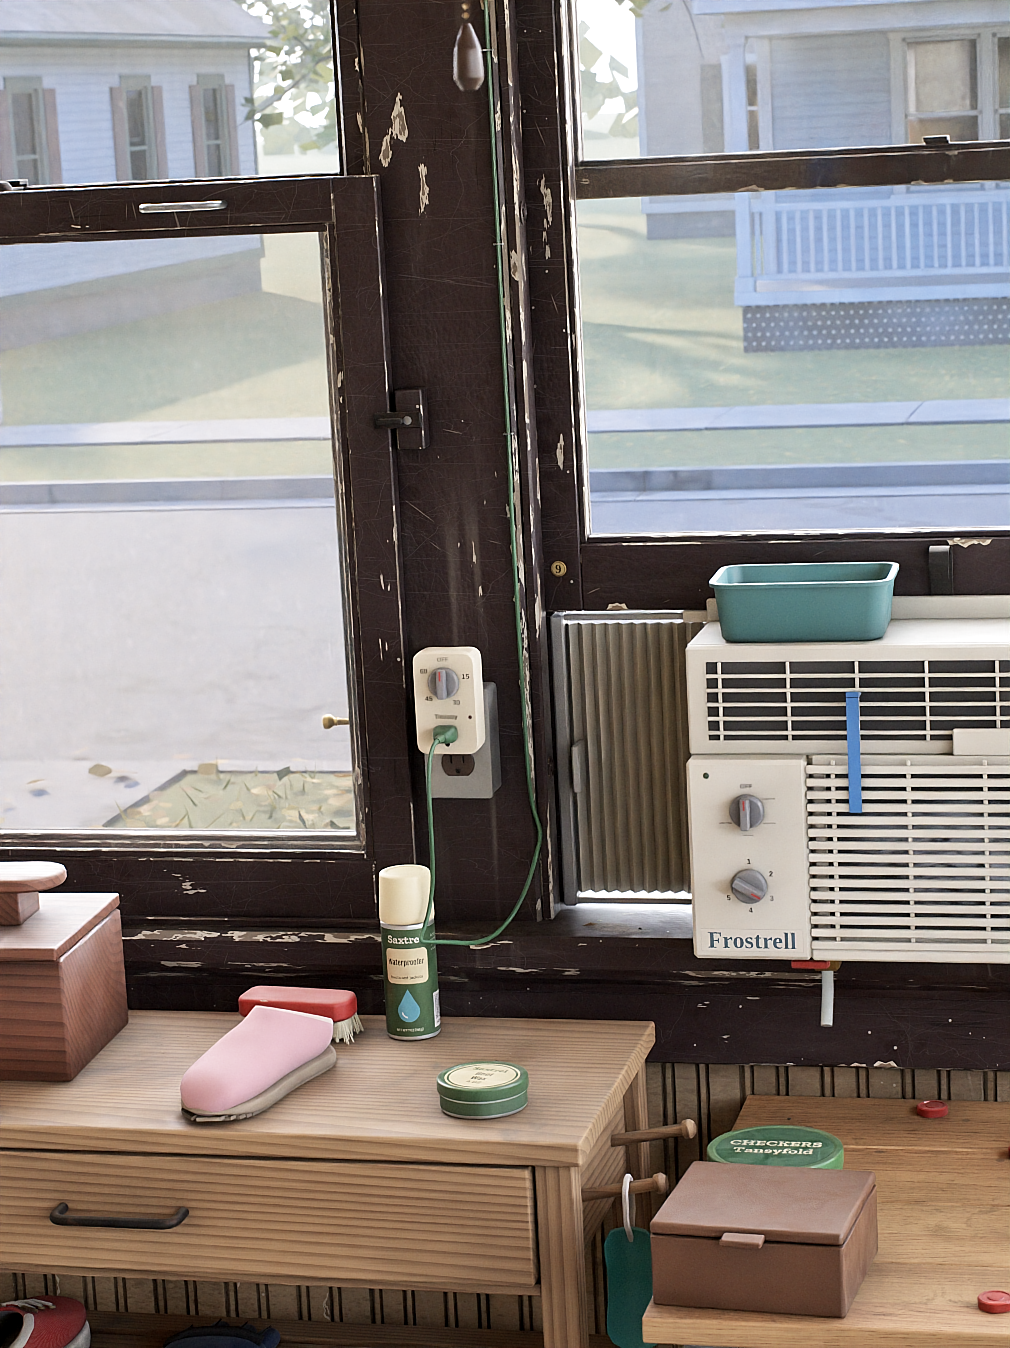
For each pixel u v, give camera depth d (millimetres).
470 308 3020
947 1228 2717
